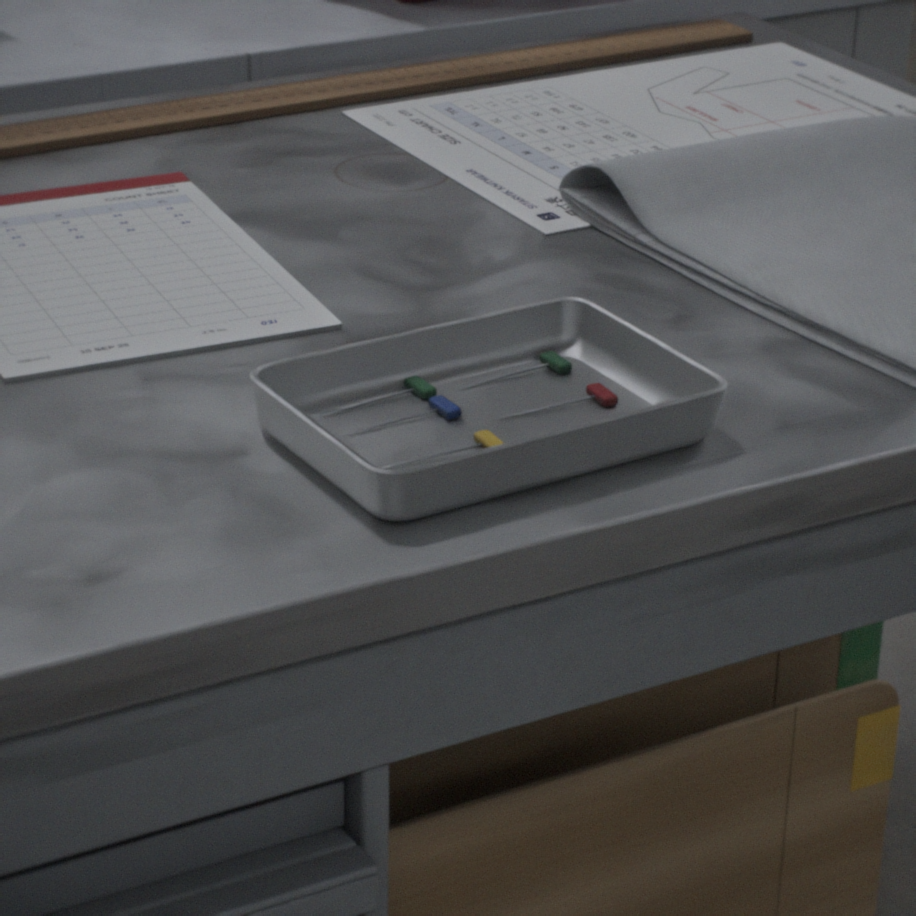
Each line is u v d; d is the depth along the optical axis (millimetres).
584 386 961
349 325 1024
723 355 1002
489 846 1242
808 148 1176
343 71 1359
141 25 1436
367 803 875
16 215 1130
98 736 801
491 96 1316
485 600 848
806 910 1390
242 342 1002
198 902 844
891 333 1007
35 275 1061
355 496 863
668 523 877
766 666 1357
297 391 934
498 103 1305
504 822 1241
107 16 1452
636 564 877
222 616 797
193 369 979
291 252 1101
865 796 1375
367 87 1313
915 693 2380
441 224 1138
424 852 1221
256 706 829
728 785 1314
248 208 1153
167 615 797
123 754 809
